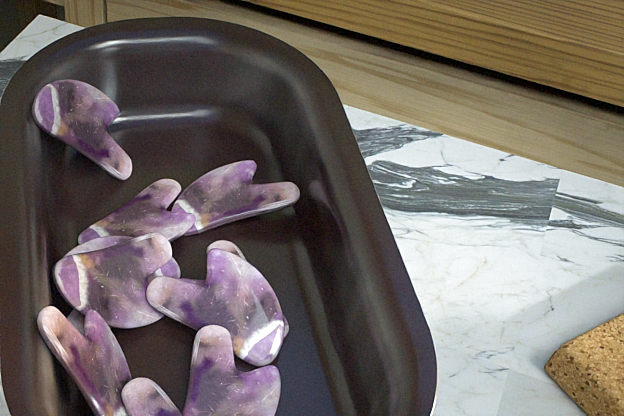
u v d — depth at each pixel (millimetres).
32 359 410
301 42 743
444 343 509
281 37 748
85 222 555
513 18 625
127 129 612
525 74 645
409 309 433
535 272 546
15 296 430
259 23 747
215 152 601
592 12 633
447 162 608
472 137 742
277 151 595
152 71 591
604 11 635
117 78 591
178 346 497
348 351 483
